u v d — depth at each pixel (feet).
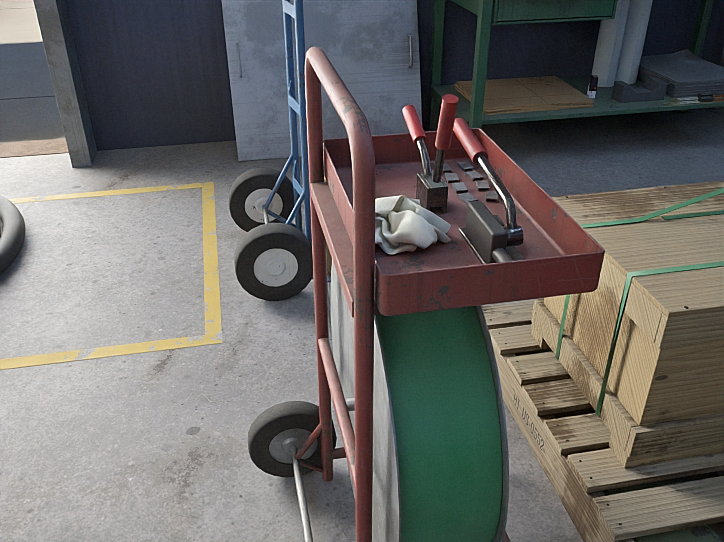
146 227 8.843
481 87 9.480
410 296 2.718
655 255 4.657
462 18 11.196
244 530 4.881
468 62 11.590
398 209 3.345
